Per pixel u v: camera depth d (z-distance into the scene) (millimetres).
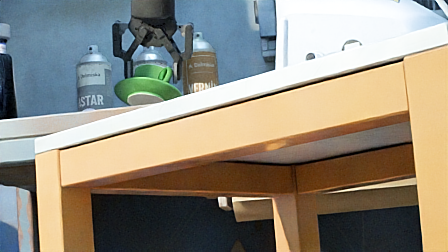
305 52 867
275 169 1137
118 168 847
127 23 1603
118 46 1609
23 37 1940
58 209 905
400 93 639
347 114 670
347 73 677
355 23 839
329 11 857
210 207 2003
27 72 1926
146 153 821
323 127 685
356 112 665
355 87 667
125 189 969
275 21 1812
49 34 1932
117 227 2025
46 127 1346
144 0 1555
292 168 1159
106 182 895
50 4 1942
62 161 908
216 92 762
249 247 1979
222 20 1884
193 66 1706
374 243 1944
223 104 758
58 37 1928
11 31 1946
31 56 1931
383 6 833
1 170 1660
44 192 923
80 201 922
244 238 1983
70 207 912
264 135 725
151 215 2019
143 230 2016
